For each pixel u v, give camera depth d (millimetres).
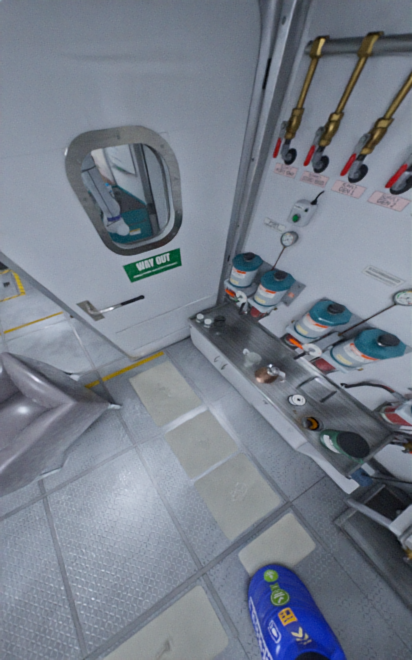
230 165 699
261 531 1186
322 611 1012
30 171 479
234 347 1334
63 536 1201
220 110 552
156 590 1069
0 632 1006
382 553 1097
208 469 1370
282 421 1488
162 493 1302
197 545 1161
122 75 421
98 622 1014
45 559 1148
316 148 567
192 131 563
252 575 1087
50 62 370
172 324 1584
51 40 352
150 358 1882
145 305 1184
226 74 495
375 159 490
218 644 964
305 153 595
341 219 625
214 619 1007
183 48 429
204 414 1576
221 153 650
